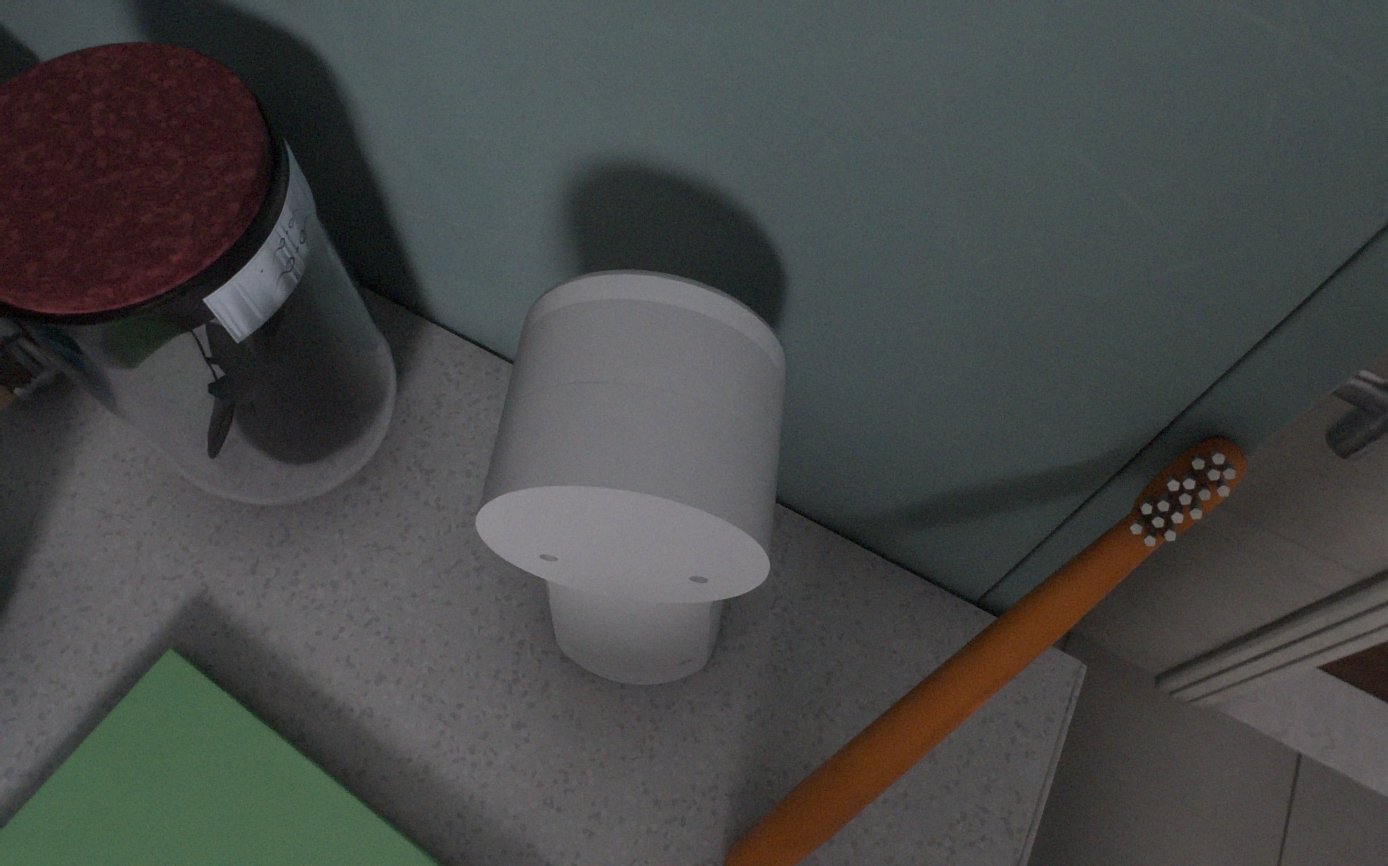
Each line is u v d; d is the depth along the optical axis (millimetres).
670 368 176
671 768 291
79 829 263
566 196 250
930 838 288
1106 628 1214
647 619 234
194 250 203
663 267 254
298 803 270
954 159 178
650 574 202
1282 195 152
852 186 196
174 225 205
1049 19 147
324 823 268
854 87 176
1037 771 299
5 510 311
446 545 318
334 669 297
